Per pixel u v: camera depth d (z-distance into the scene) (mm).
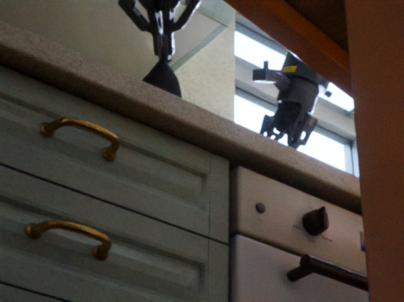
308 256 1255
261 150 1341
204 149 1328
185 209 1246
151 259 1179
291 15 1124
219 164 1325
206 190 1290
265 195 1336
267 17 1102
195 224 1246
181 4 1890
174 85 1323
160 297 1162
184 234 1226
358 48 378
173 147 1283
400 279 316
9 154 1107
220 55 2360
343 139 2877
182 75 2239
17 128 1136
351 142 2879
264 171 1377
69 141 1174
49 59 1164
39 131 1152
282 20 1106
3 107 1136
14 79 1161
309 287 1316
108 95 1217
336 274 1275
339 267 1281
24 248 1072
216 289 1219
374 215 336
